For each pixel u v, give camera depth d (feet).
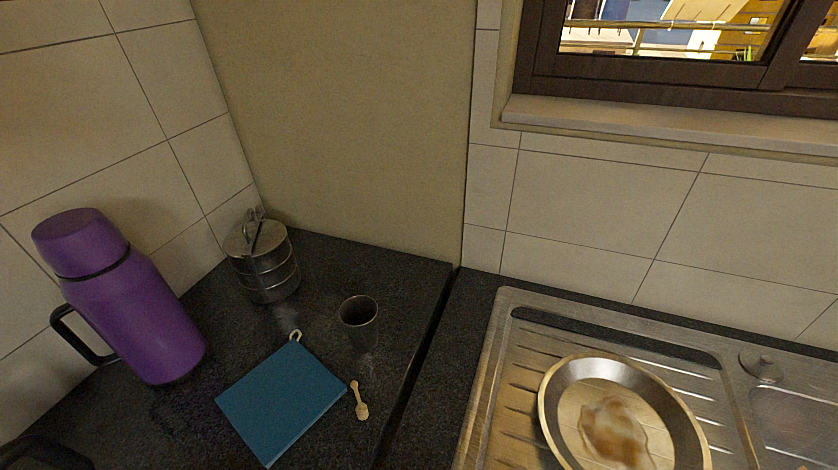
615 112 2.076
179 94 2.497
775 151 1.815
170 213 2.604
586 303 2.675
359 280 2.915
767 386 2.140
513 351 2.384
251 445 1.905
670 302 2.527
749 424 1.970
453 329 2.517
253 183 3.308
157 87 2.350
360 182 2.886
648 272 2.445
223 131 2.893
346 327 2.203
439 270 2.987
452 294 2.774
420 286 2.848
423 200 2.775
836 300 2.125
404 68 2.213
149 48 2.260
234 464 1.876
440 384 2.199
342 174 2.901
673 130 1.880
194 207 2.779
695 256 2.262
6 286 1.843
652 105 2.155
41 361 2.045
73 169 2.012
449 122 2.322
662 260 2.356
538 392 2.055
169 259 2.666
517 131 2.178
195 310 2.704
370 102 2.431
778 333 2.383
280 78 2.562
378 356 2.361
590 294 2.728
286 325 2.576
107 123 2.124
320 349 2.413
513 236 2.653
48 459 1.468
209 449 1.936
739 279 2.253
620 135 2.018
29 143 1.820
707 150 1.915
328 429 2.005
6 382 1.917
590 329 2.492
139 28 2.185
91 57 1.991
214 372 2.296
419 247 3.095
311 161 2.932
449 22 1.975
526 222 2.542
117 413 2.101
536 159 2.242
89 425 2.050
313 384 2.168
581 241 2.480
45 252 1.576
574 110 2.117
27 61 1.756
